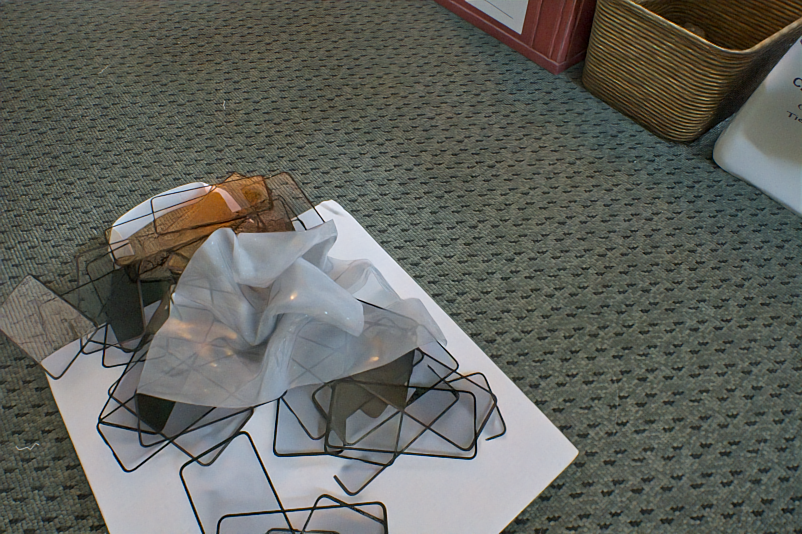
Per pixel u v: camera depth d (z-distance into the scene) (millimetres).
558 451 490
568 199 693
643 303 599
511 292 606
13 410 517
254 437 490
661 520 465
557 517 466
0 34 916
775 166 681
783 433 512
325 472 471
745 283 617
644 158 742
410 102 810
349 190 699
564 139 764
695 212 682
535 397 532
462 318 585
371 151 744
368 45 902
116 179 707
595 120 790
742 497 476
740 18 826
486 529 450
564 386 539
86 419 503
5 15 953
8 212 671
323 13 962
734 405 528
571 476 487
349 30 929
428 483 468
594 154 745
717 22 855
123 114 788
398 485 466
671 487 481
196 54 882
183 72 851
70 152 738
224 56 879
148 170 718
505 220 671
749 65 649
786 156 669
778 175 681
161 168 720
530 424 505
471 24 945
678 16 894
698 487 481
